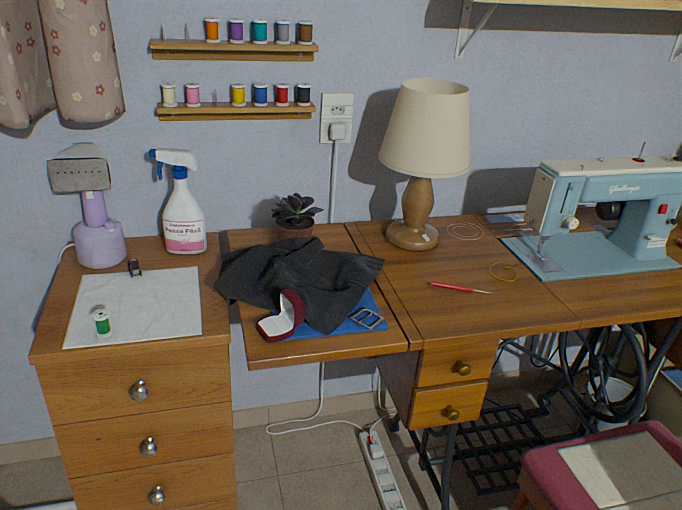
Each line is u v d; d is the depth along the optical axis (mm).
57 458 1563
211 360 1016
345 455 1633
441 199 1459
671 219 1200
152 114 1161
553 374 1957
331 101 1234
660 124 1513
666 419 1669
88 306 1036
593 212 1464
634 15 1324
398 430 1706
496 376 1883
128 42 1080
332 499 1502
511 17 1249
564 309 1057
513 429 1761
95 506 1138
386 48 1214
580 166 1121
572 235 1330
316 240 1127
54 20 925
